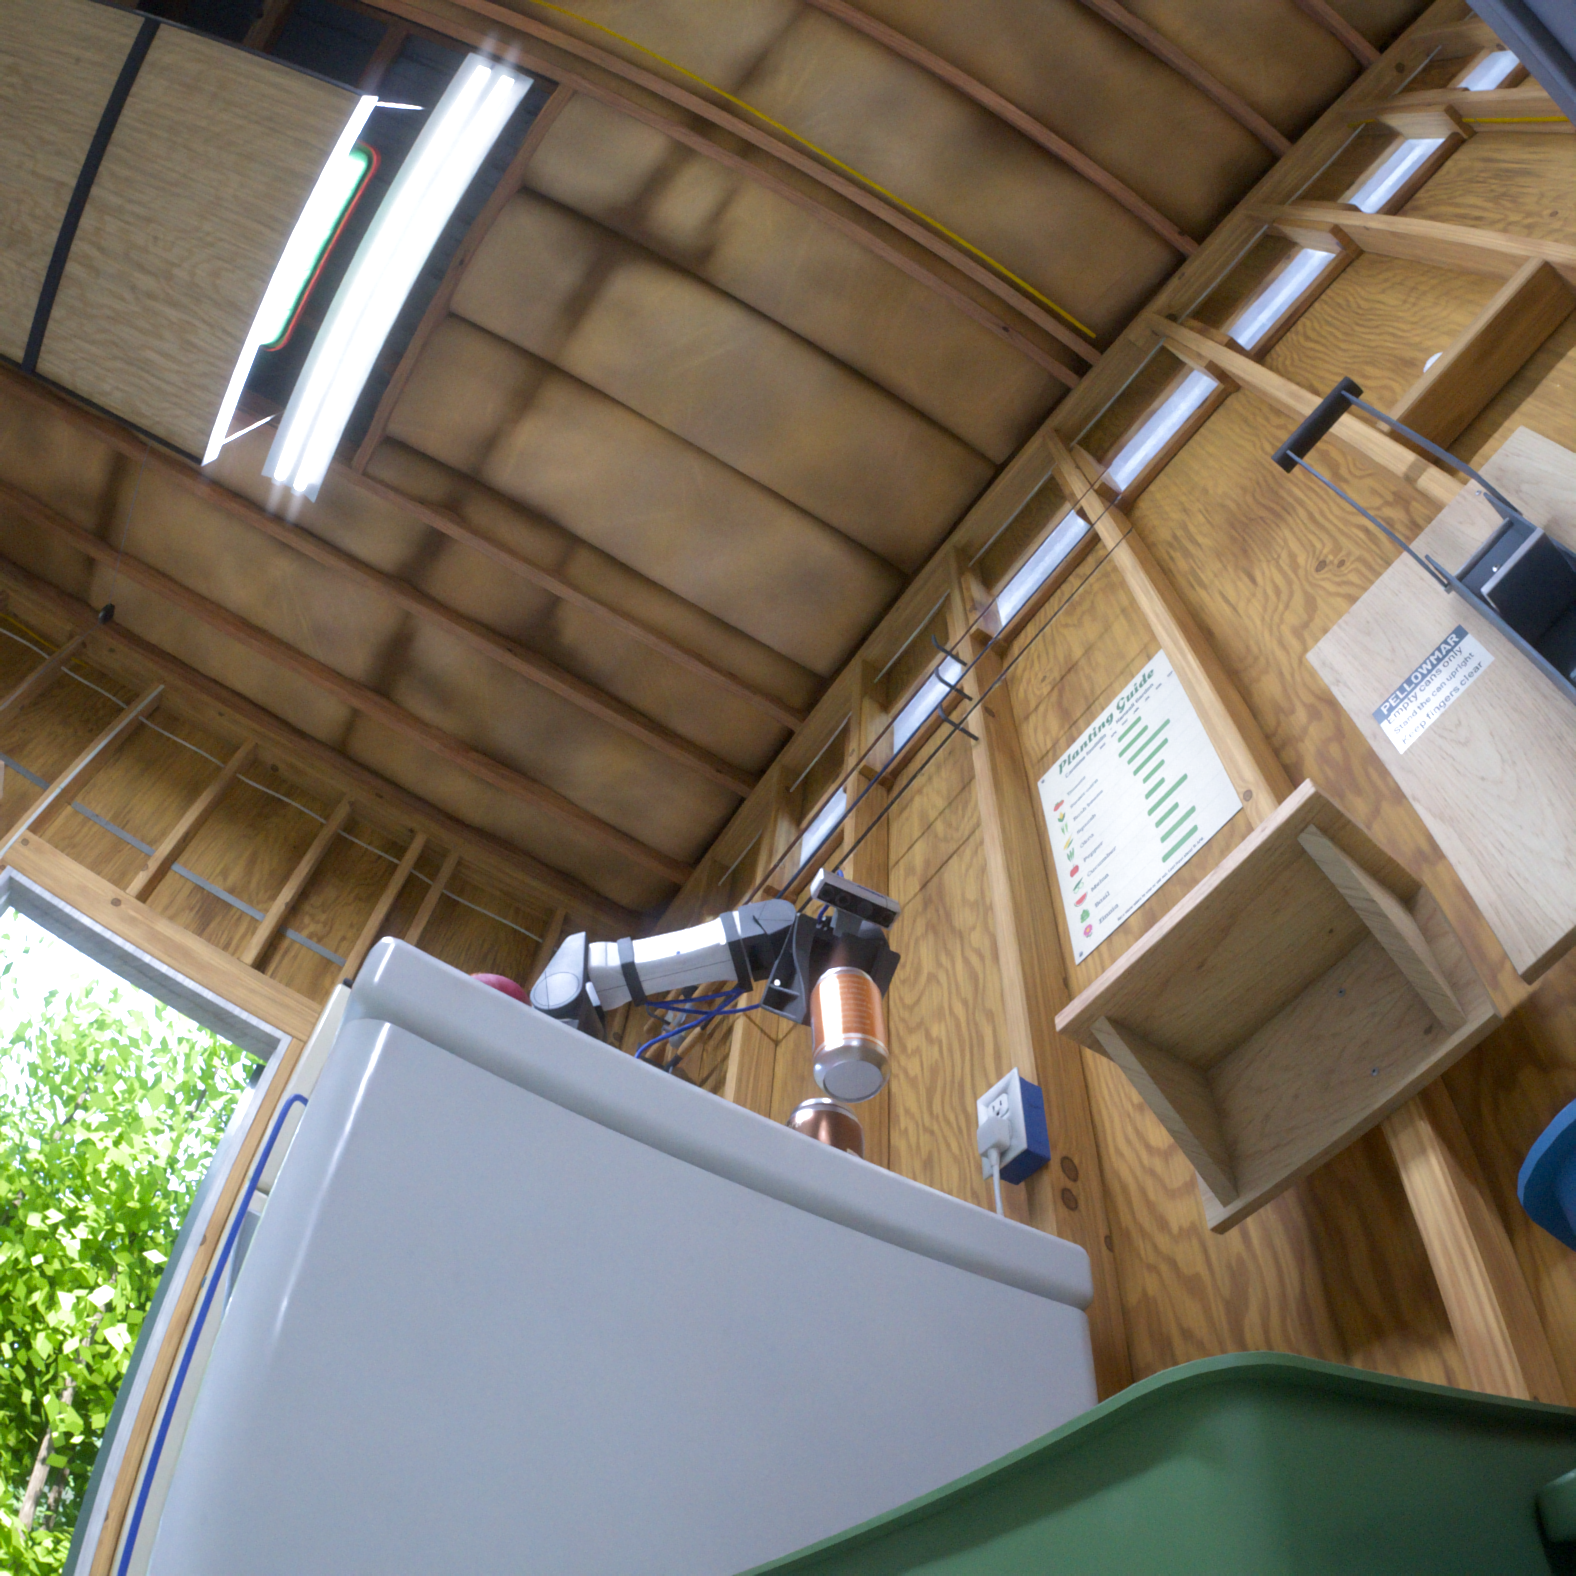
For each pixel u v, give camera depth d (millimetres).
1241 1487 184
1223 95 1850
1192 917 802
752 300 2266
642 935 3476
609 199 2063
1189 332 1889
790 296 2240
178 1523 276
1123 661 1679
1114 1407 209
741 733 3072
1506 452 882
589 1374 446
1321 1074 794
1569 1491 215
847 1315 569
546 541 2662
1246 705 1318
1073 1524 210
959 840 1903
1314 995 842
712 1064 2524
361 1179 437
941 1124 1488
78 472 2290
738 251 2164
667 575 2730
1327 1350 765
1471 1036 682
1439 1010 699
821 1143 656
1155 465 1900
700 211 2091
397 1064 493
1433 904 766
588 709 2947
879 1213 643
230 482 2412
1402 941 713
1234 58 1799
